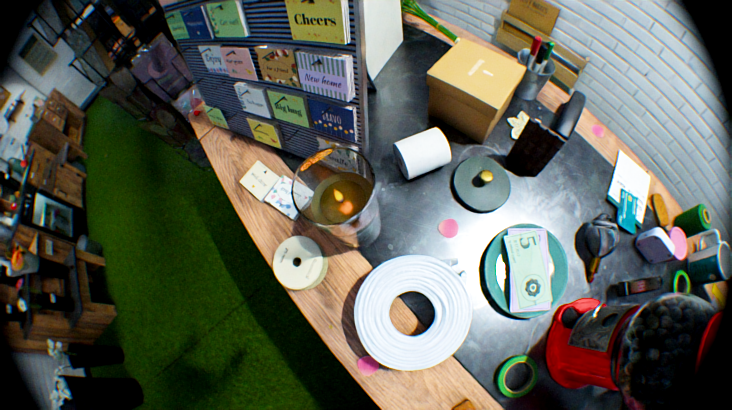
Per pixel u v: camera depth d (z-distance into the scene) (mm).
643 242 304
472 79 384
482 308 362
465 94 382
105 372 1299
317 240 452
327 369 1151
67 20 283
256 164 524
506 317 348
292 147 513
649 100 649
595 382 202
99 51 409
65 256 1426
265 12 280
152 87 567
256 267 1411
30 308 825
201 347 1294
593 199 379
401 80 554
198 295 1417
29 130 1772
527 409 282
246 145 565
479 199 411
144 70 510
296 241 427
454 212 426
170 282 1487
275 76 358
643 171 361
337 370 1137
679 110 525
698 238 275
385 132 508
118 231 1772
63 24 277
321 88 327
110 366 1316
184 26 351
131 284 1536
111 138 2380
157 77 557
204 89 508
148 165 1961
